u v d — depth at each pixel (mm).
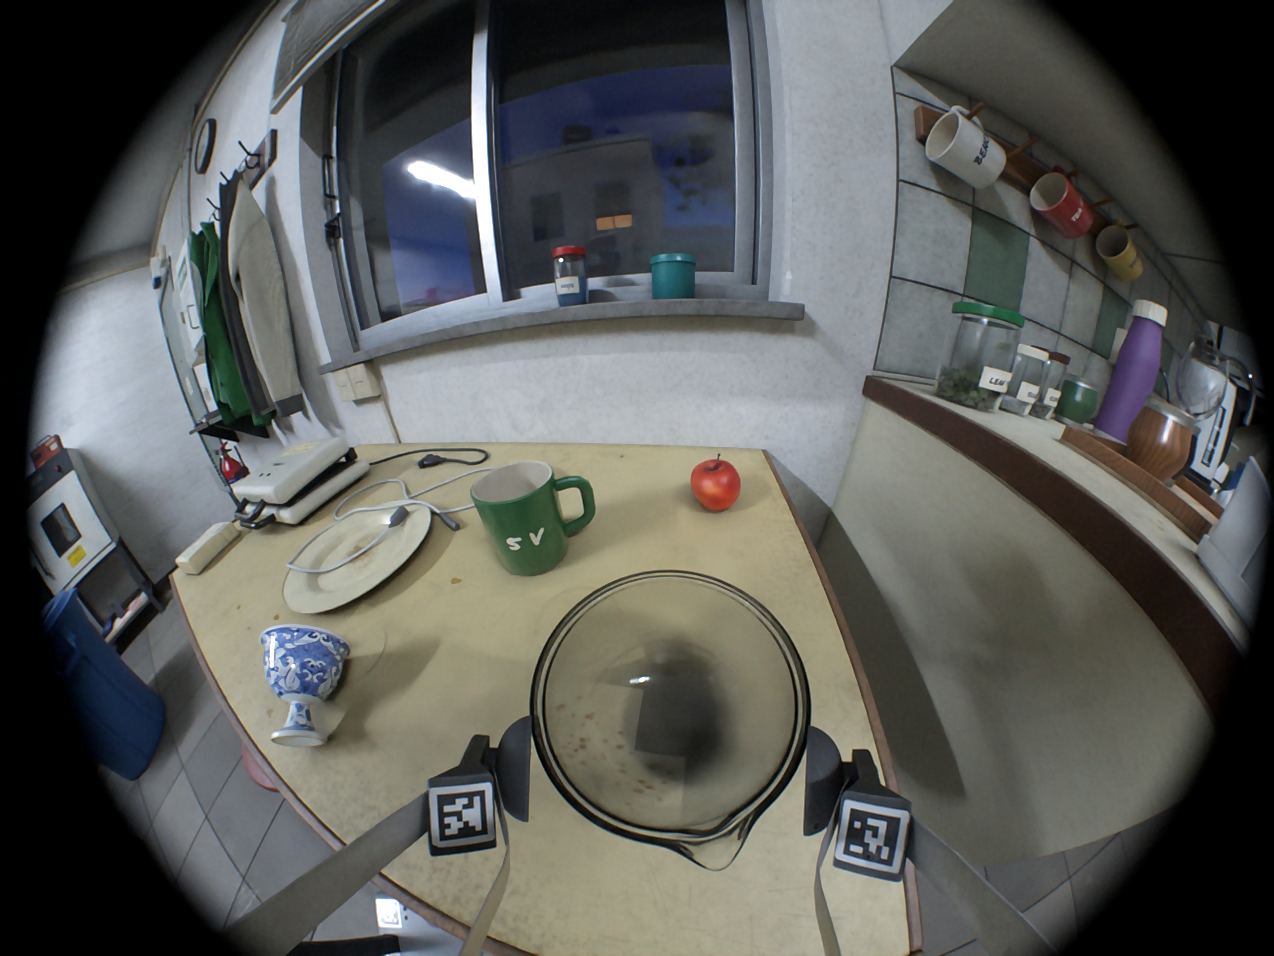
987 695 151
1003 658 147
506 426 564
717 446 521
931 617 253
